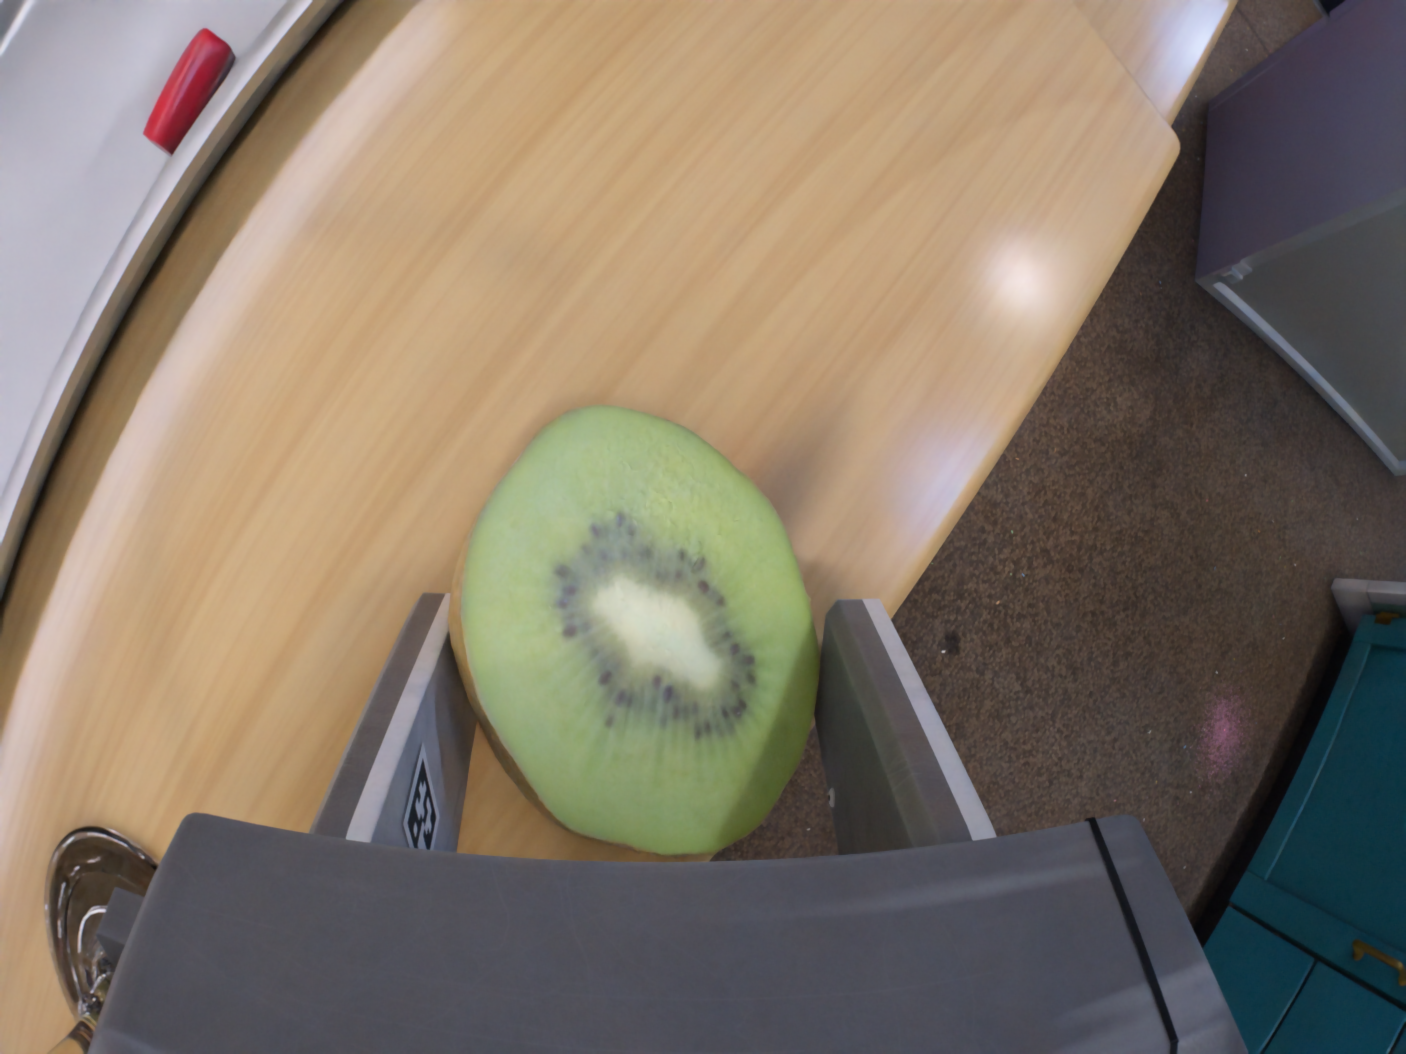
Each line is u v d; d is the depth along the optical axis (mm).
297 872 52
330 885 52
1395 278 746
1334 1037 629
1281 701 1119
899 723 94
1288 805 989
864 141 147
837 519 146
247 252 136
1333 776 925
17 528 122
